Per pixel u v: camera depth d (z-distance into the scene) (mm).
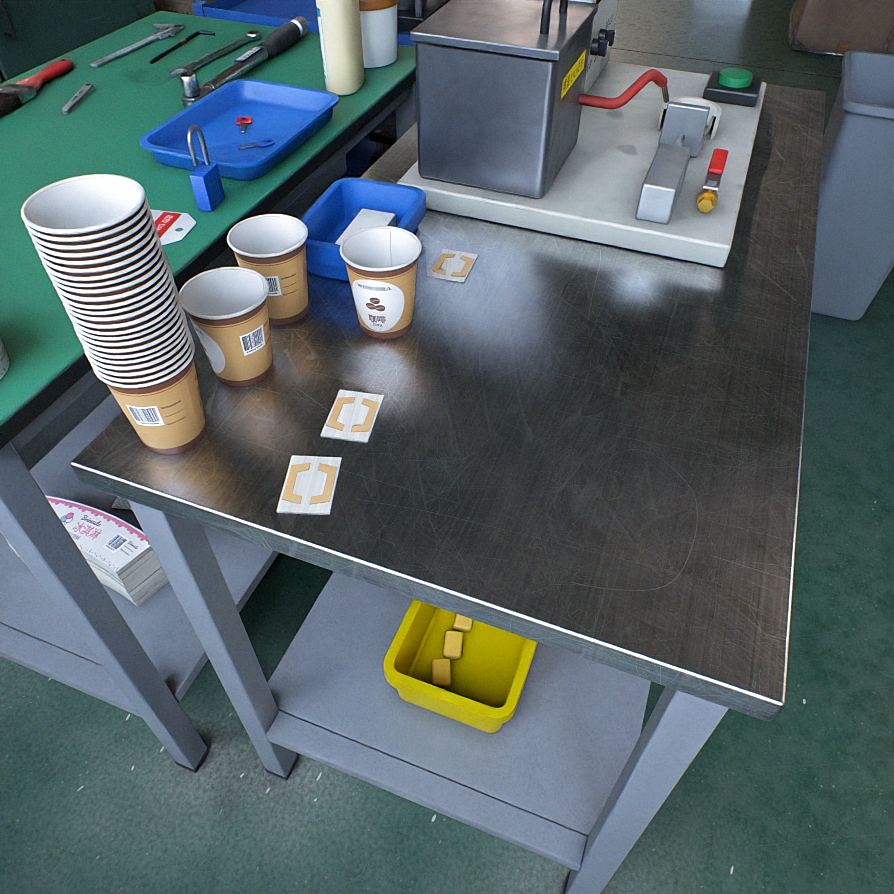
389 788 1015
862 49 3588
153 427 599
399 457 629
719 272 832
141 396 568
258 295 678
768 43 3747
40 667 1108
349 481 610
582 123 1045
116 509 1321
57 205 507
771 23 3973
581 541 568
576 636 513
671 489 606
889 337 2042
